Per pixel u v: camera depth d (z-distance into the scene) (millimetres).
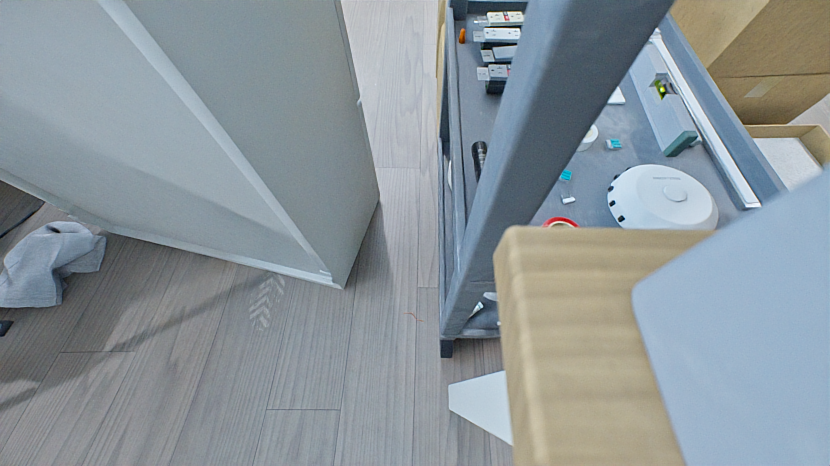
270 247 748
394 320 836
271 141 425
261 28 365
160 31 263
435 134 1165
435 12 1568
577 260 107
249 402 740
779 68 832
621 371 90
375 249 935
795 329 54
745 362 62
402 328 826
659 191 388
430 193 1036
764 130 933
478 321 689
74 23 290
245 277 888
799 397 54
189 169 488
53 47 325
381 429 717
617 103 513
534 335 95
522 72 134
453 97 487
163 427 717
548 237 111
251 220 619
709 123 482
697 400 74
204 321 828
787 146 940
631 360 92
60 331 815
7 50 348
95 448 701
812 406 53
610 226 404
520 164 168
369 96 1262
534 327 96
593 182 438
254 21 353
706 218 372
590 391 88
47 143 533
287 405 738
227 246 838
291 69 433
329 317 837
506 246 113
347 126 655
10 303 827
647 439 83
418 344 807
